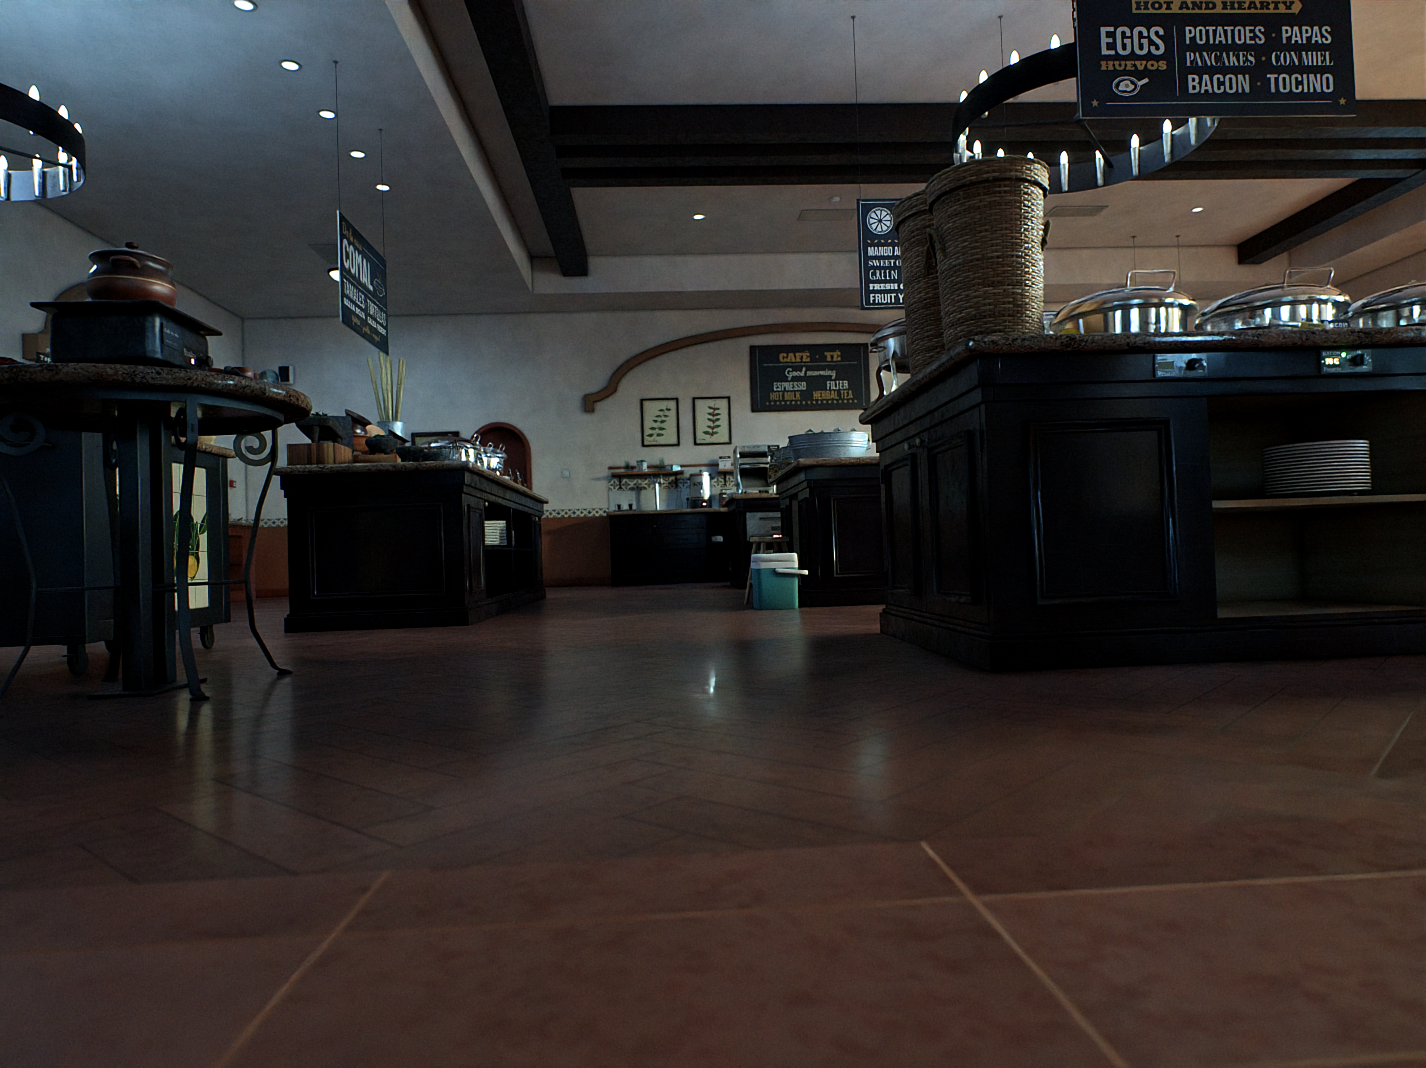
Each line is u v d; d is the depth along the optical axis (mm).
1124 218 10514
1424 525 2694
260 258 9506
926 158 8136
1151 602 2546
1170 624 2562
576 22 6293
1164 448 2569
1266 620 2578
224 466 4248
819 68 7006
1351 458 2613
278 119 6584
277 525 11687
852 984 737
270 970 801
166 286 2604
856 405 12128
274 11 5309
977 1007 694
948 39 6668
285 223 8569
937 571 3022
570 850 1102
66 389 2417
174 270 9787
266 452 11708
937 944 806
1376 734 1575
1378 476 2861
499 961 803
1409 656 2528
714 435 12036
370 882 1015
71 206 8000
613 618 5283
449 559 5124
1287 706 1859
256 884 1022
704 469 12008
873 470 5704
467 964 799
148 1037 693
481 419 11873
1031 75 4275
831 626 4197
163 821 1295
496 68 6379
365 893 981
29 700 2630
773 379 12075
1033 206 2570
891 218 6317
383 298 6700
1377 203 9619
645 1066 629
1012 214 2543
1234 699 1960
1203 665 2494
